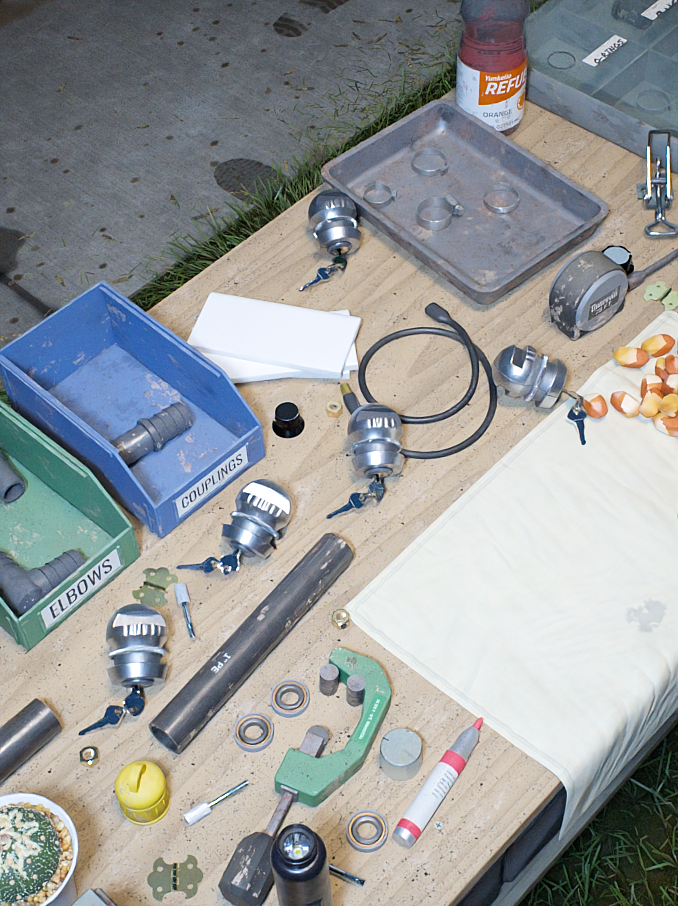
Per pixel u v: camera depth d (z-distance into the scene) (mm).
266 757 1093
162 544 1222
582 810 1156
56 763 1097
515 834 1053
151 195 2624
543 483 1246
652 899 1736
